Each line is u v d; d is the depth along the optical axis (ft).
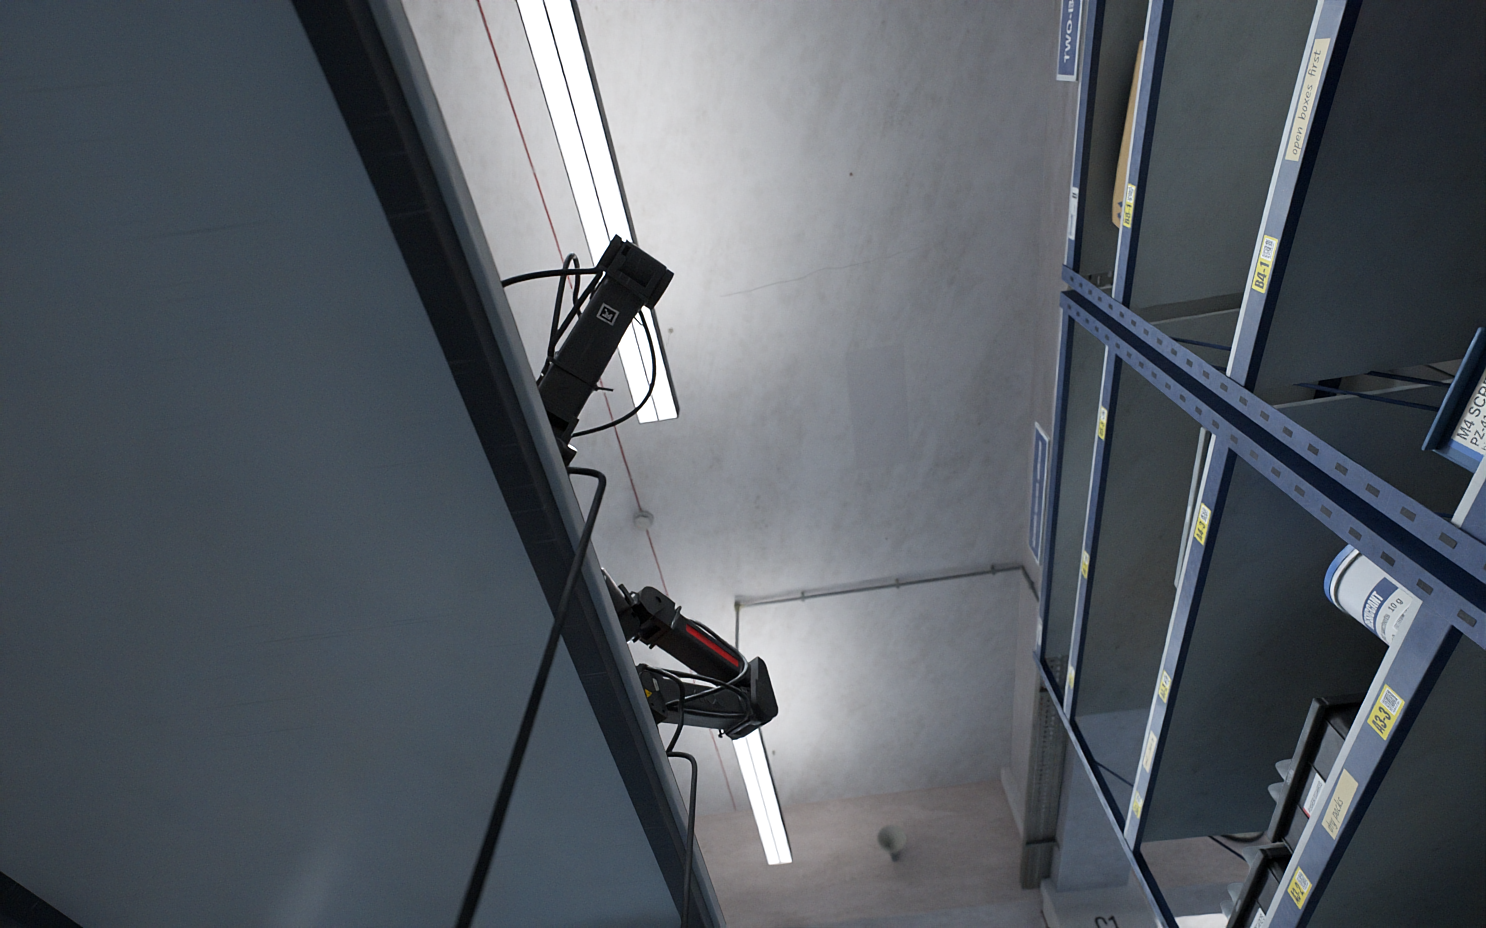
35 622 2.252
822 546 11.498
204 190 1.580
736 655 3.916
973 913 13.261
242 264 1.668
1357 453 3.847
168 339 1.763
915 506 11.118
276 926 3.321
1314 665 4.782
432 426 1.917
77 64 1.453
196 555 2.130
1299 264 3.262
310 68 1.459
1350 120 2.943
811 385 9.913
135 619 2.261
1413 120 2.955
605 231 6.567
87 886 3.062
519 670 2.448
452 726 2.599
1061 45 4.843
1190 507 4.506
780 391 9.948
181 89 1.476
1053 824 12.153
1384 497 2.723
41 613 2.233
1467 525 2.428
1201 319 4.776
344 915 3.298
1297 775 3.885
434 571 2.194
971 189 8.544
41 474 1.962
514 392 1.856
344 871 3.099
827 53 7.722
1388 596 3.134
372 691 2.482
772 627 12.463
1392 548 2.724
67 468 1.954
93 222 1.612
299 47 1.440
